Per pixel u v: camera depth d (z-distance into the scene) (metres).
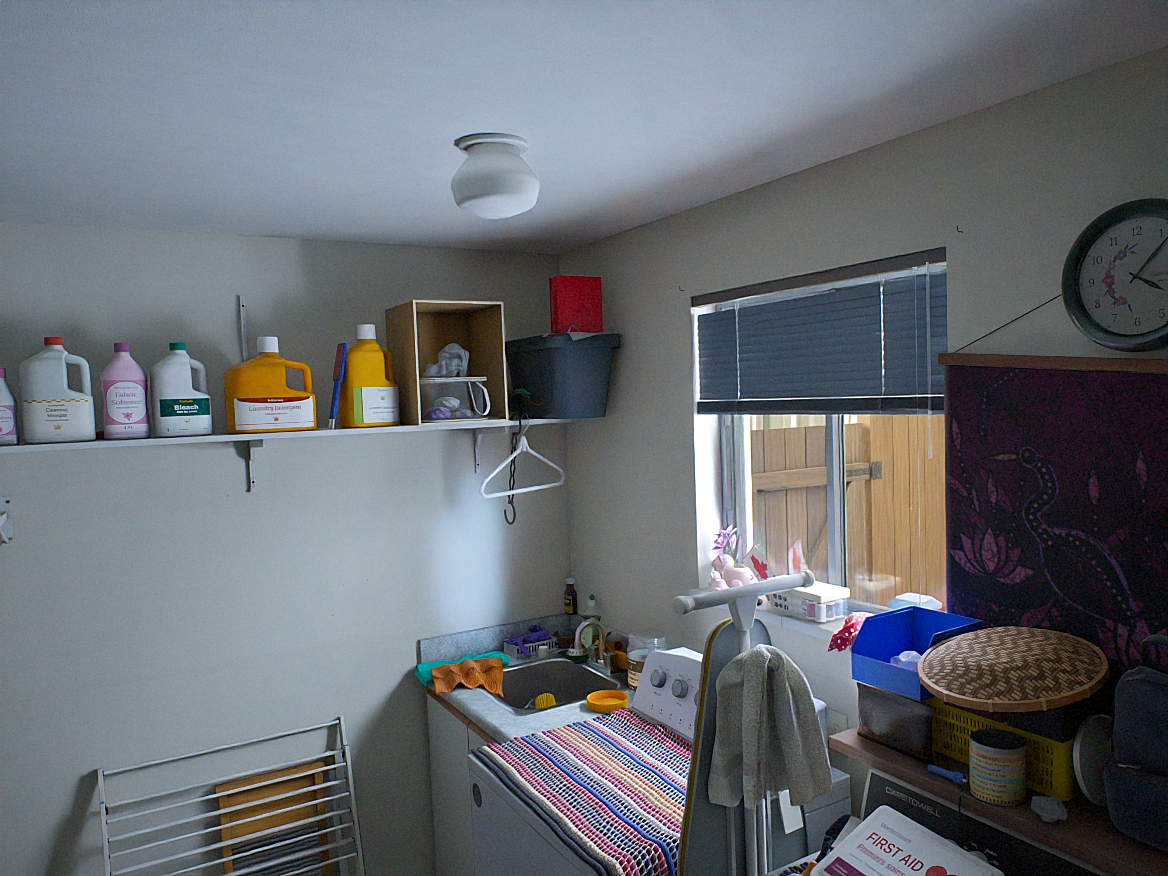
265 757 2.736
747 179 2.197
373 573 2.901
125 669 2.522
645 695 2.429
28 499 2.384
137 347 2.513
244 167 1.915
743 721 1.623
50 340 2.206
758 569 2.420
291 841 2.639
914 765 1.611
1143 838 1.287
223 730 2.668
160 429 2.325
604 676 2.826
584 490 3.170
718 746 1.635
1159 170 1.419
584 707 2.547
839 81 1.516
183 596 2.598
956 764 1.608
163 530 2.564
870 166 1.940
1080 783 1.402
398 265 2.914
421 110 1.588
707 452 2.599
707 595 1.648
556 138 1.791
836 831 1.669
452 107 1.578
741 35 1.305
